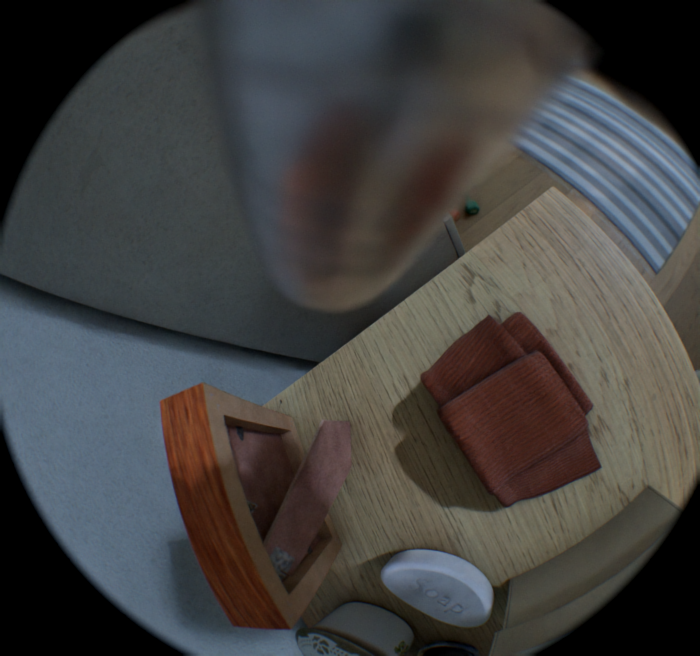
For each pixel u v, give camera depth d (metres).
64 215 0.110
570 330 0.129
